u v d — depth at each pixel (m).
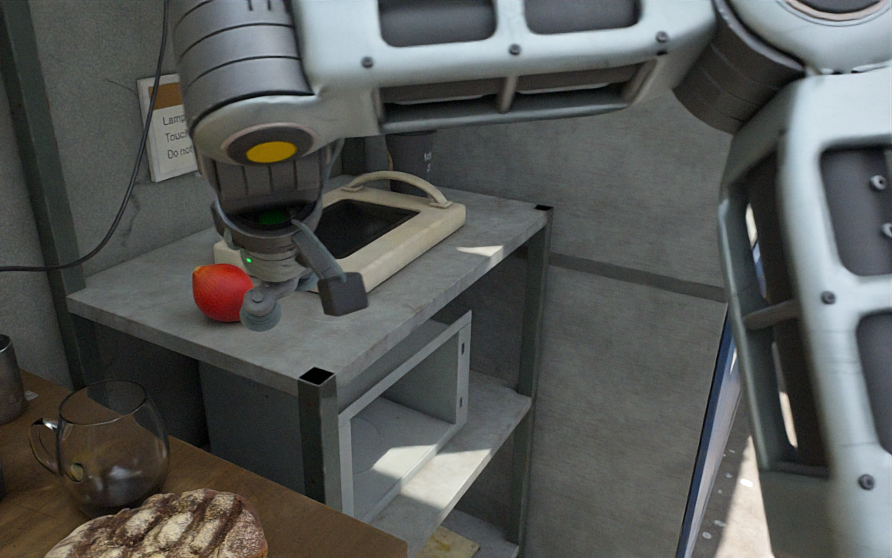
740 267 0.358
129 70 1.007
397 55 0.313
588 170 1.296
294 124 0.325
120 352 1.101
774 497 0.318
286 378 0.786
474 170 1.414
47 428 0.823
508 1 0.318
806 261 0.288
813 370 0.282
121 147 1.023
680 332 1.316
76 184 0.974
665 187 1.237
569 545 1.632
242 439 1.166
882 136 0.296
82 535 0.537
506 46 0.313
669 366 1.351
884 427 0.284
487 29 0.326
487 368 1.572
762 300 0.354
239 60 0.311
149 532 0.545
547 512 1.630
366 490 1.168
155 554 0.530
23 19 0.829
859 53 0.300
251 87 0.308
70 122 0.947
